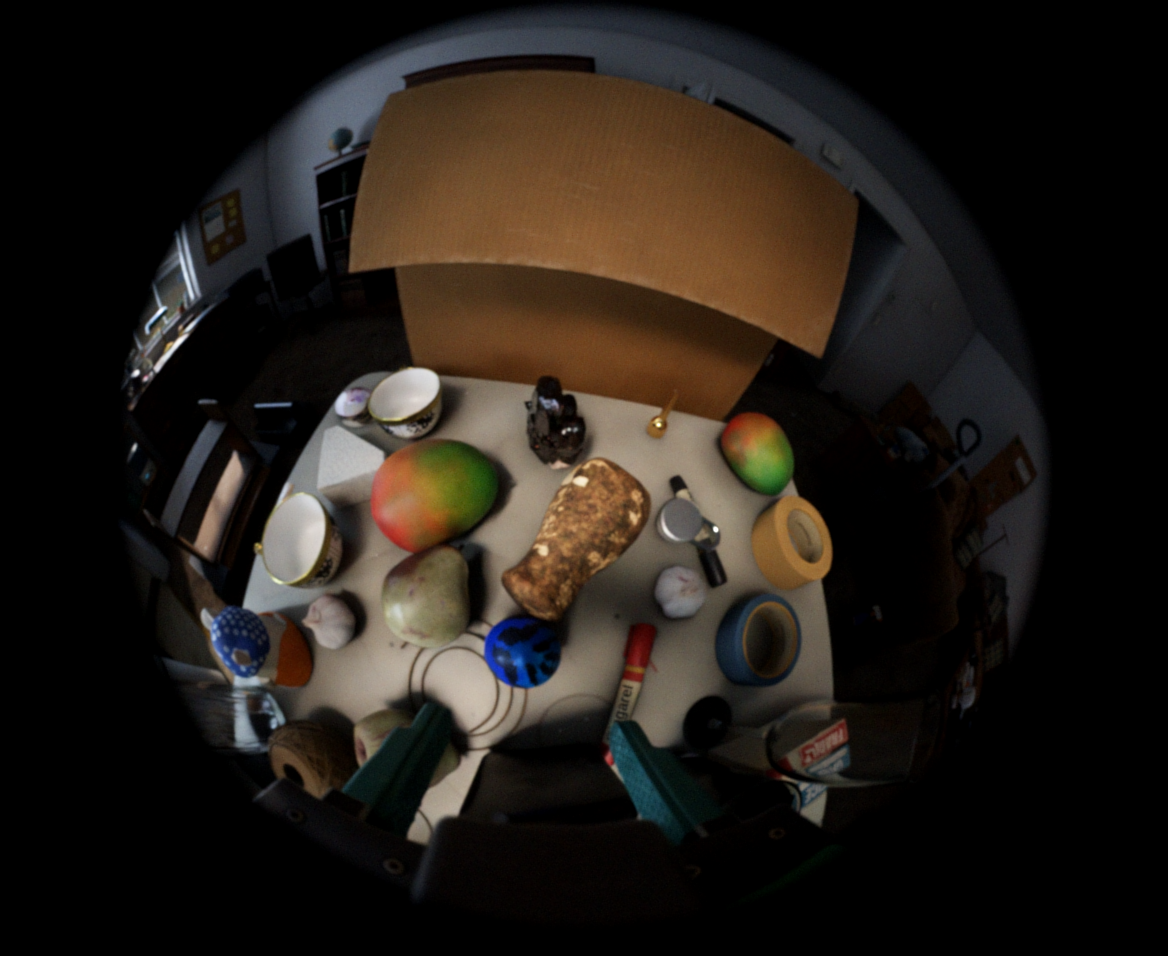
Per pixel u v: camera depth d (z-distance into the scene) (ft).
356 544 0.745
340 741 0.325
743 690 0.686
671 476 1.150
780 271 0.721
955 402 4.867
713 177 0.544
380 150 0.382
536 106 0.384
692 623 0.818
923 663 2.461
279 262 2.845
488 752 0.494
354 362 4.593
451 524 0.692
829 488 5.044
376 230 0.598
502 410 1.189
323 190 2.474
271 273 2.861
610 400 1.346
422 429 0.950
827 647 0.784
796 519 1.037
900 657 2.694
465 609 0.600
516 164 0.536
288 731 0.215
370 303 5.637
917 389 6.404
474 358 1.420
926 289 3.296
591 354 1.393
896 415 7.201
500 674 0.522
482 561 0.825
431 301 1.119
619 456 1.159
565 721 0.593
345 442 0.783
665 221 0.667
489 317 1.219
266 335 4.167
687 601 0.736
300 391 3.901
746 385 1.461
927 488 2.012
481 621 0.714
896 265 3.425
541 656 0.546
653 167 0.546
